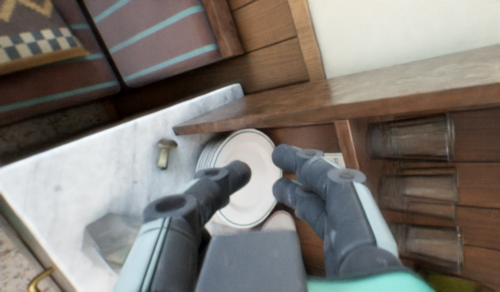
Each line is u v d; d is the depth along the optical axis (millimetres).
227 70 693
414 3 421
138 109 1022
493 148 431
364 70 508
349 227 78
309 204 137
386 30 459
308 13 504
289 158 145
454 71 292
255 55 625
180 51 627
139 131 456
